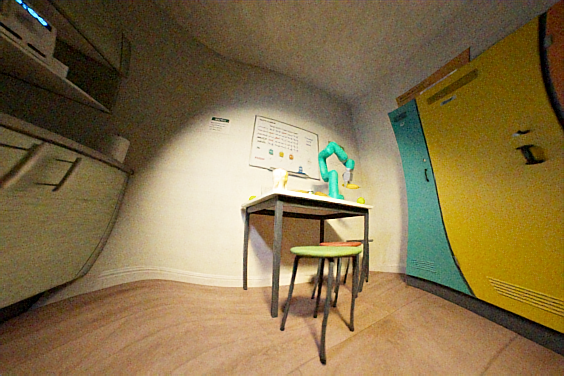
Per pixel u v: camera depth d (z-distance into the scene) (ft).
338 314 2.639
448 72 3.765
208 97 4.972
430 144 3.517
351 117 8.517
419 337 2.011
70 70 3.485
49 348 2.020
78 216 2.583
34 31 2.862
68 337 2.085
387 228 6.090
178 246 3.961
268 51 5.370
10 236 2.192
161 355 1.591
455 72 3.474
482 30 4.421
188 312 2.246
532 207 2.582
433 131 3.492
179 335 1.774
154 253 3.536
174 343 1.683
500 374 1.948
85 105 3.459
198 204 4.456
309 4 4.260
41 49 2.907
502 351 2.264
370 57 5.331
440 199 3.226
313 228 6.021
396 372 1.560
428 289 3.298
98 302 2.605
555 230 2.499
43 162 2.218
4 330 2.517
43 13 3.286
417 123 3.833
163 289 2.912
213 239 4.489
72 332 2.140
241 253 4.779
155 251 3.563
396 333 1.987
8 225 2.156
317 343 1.763
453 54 4.634
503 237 2.668
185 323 1.970
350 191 7.214
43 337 2.199
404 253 5.011
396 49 5.173
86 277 2.999
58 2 3.123
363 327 2.064
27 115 3.184
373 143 7.179
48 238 2.410
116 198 3.143
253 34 4.813
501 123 2.883
